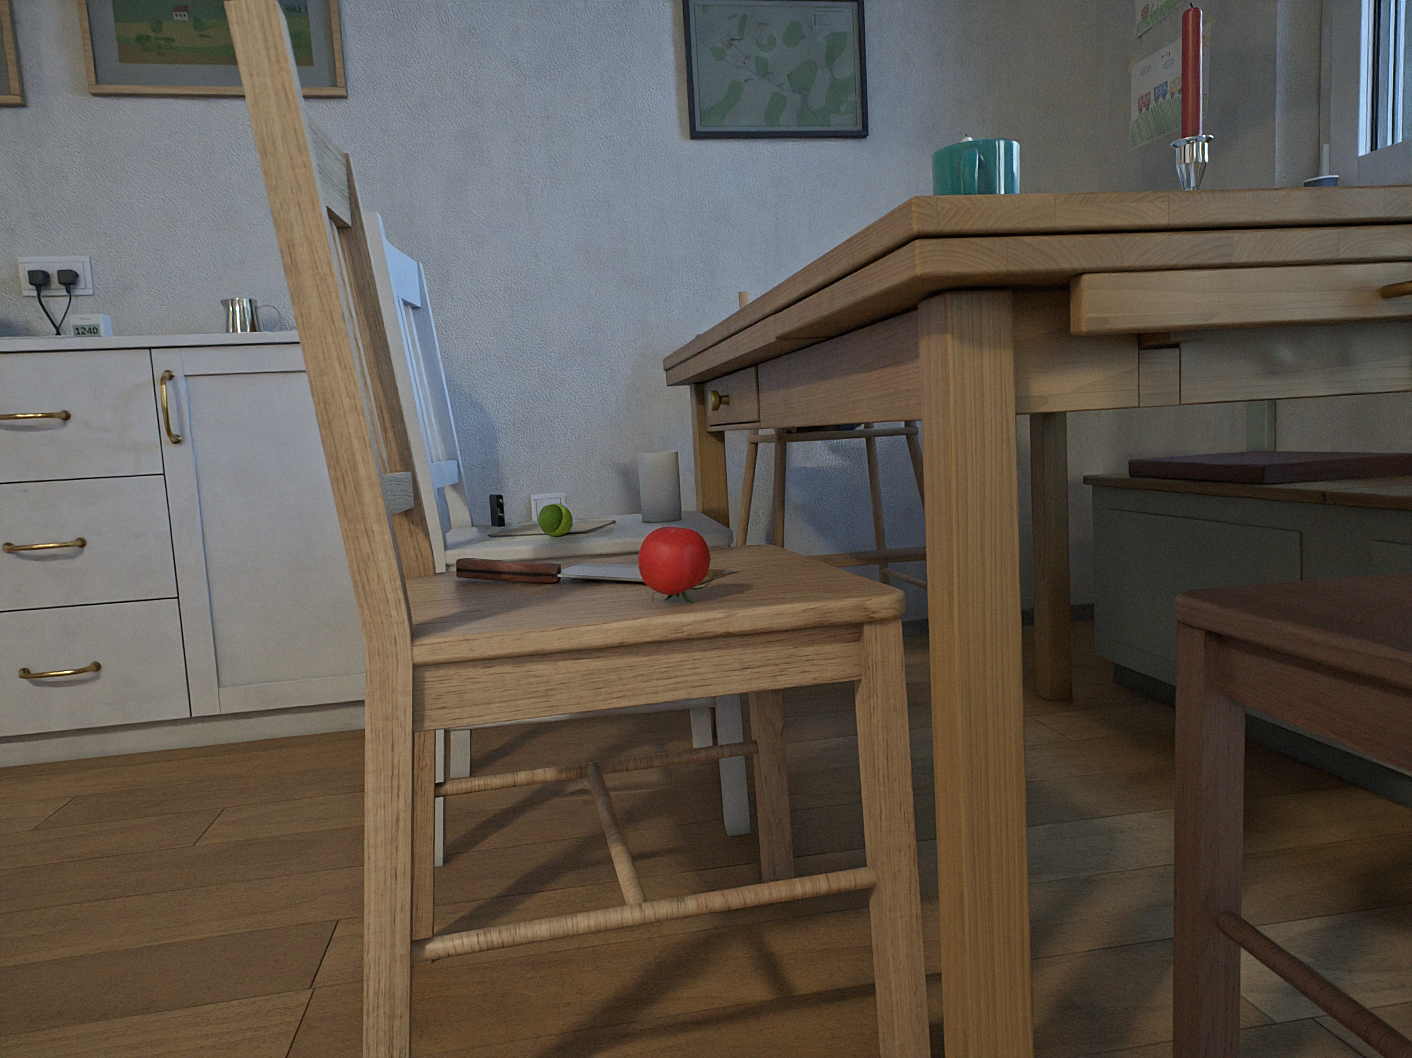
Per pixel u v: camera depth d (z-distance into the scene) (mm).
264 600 2023
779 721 1216
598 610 822
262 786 1779
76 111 2241
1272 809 1434
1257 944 713
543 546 1374
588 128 2437
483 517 2476
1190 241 684
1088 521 2767
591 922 801
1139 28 2461
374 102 2347
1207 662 731
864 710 838
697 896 825
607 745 1896
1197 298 692
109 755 2021
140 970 1164
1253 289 699
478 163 2399
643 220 2480
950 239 655
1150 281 685
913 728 1894
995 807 748
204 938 1232
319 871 1406
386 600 735
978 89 2602
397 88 2353
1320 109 2060
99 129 2252
